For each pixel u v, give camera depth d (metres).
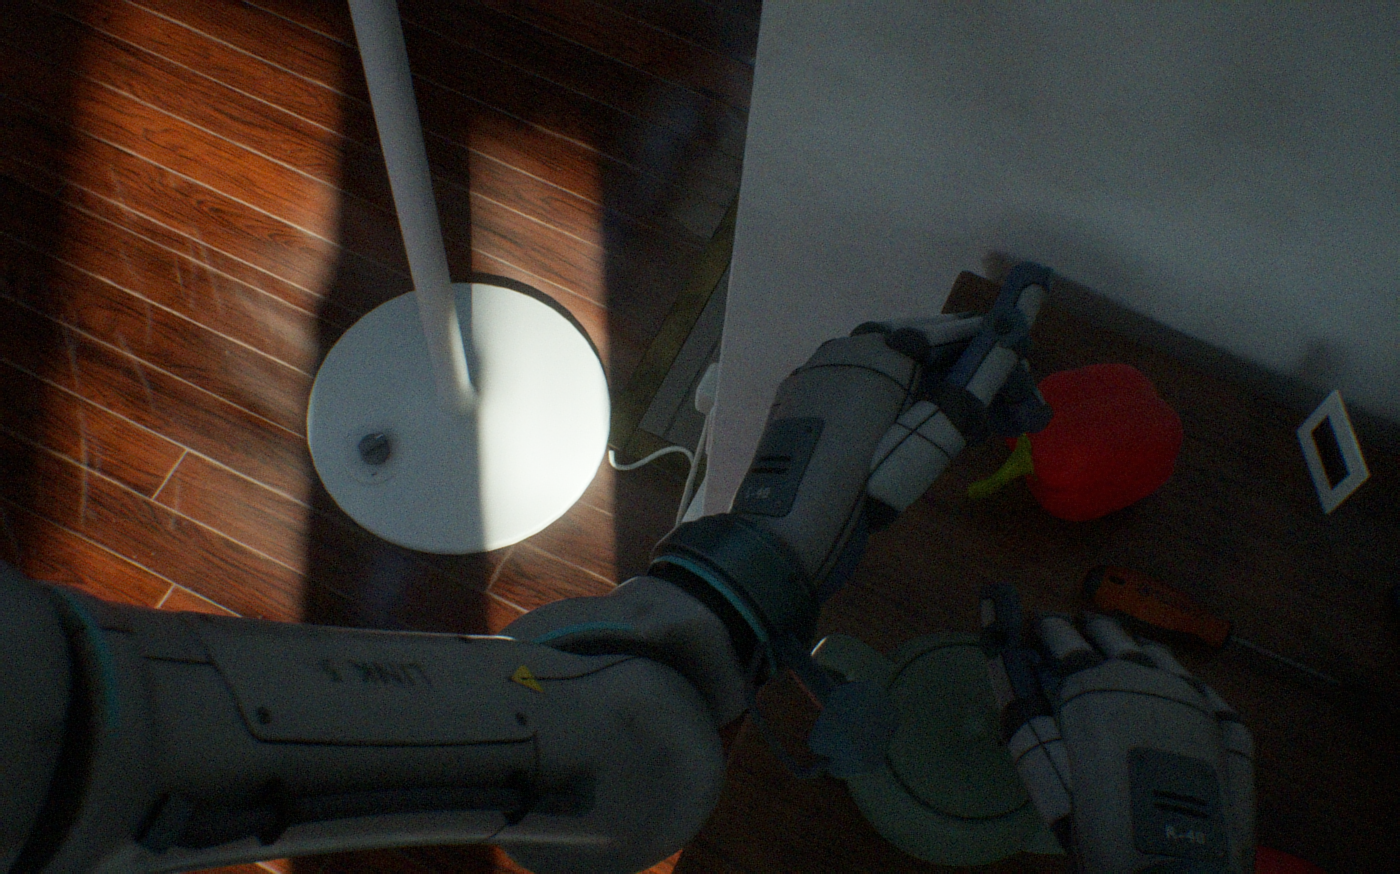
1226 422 0.859
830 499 0.543
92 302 1.738
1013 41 0.763
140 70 1.880
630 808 0.491
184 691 0.347
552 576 1.624
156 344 1.719
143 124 1.846
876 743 0.467
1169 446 0.788
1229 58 0.711
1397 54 0.667
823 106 0.871
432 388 1.669
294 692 0.376
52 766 0.306
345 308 1.752
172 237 1.780
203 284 1.755
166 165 1.822
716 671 0.528
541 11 1.950
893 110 0.847
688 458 1.689
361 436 1.653
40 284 1.745
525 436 1.660
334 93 1.879
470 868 1.491
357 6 1.081
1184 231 0.823
